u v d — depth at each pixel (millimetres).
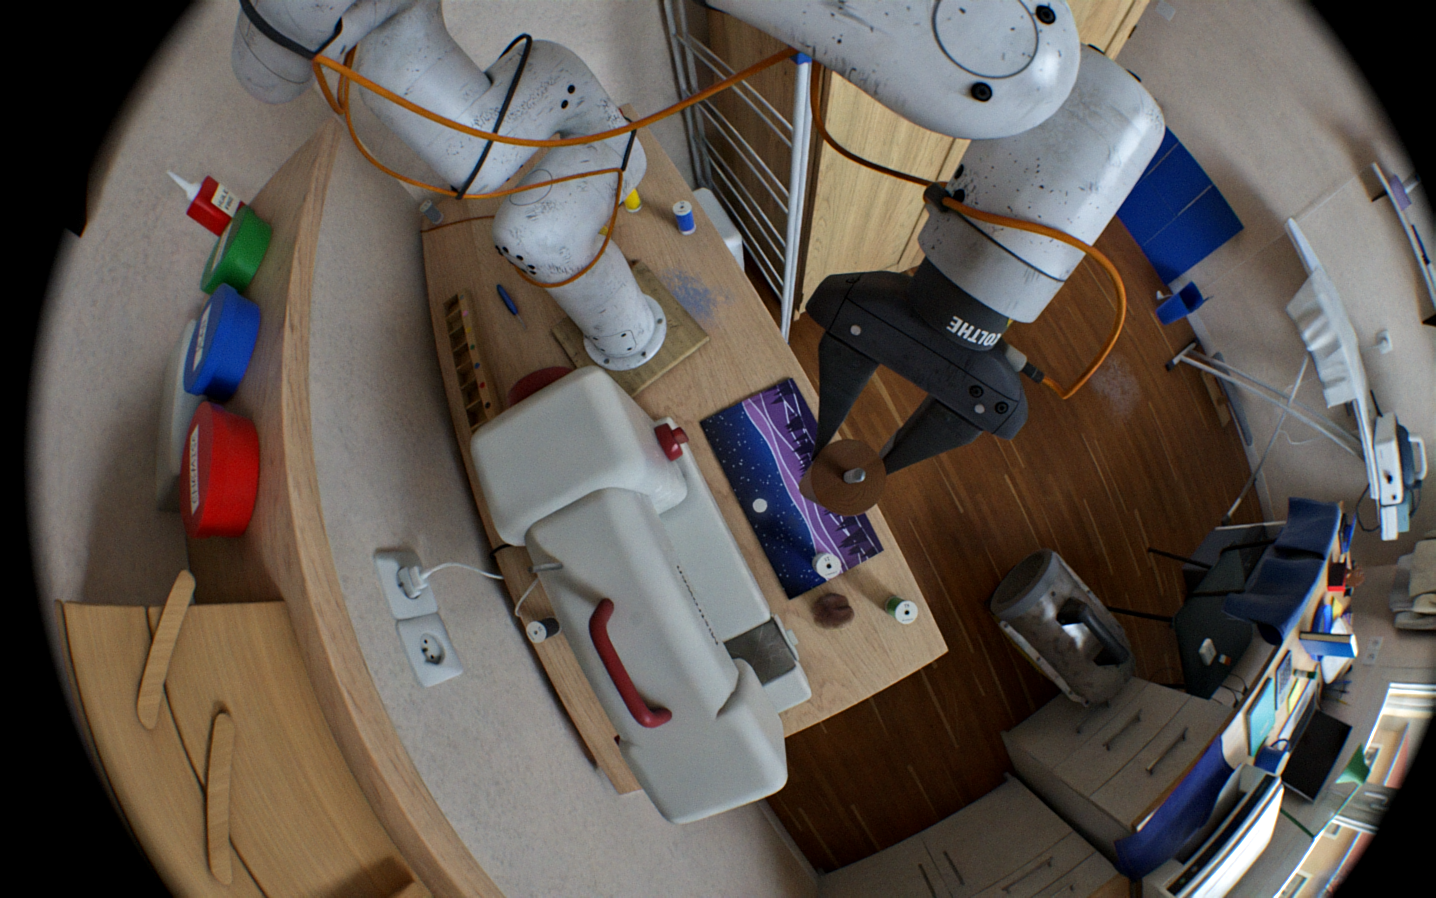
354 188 492
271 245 167
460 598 497
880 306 220
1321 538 410
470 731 379
